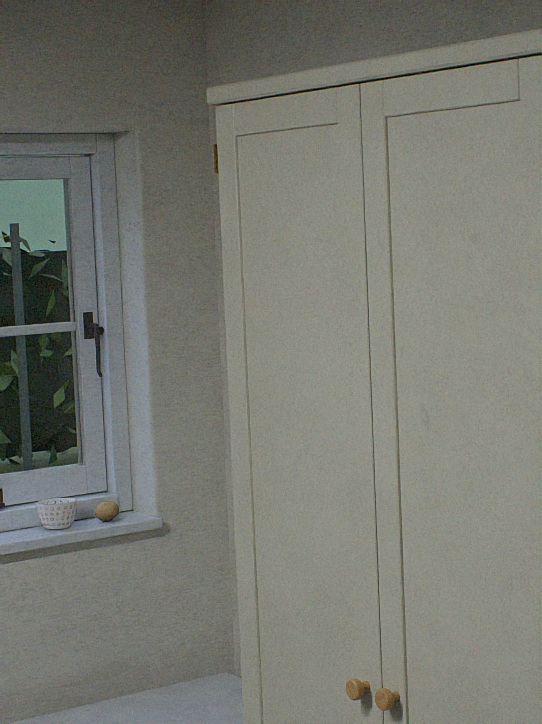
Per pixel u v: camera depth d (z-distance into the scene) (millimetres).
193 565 3586
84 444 3560
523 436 2185
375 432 2441
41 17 3302
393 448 2409
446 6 2884
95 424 3569
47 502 3455
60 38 3330
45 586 3370
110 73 3402
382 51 3042
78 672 3426
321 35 3193
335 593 2574
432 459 2347
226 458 3617
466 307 2257
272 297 2647
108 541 3454
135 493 3588
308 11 3222
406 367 2378
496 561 2252
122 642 3487
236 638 3648
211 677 3484
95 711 3272
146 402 3512
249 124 2646
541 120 2095
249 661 2788
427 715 2408
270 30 3334
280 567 2696
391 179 2368
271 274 2643
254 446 2729
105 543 3450
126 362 3570
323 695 2626
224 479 3623
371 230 2406
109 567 3459
